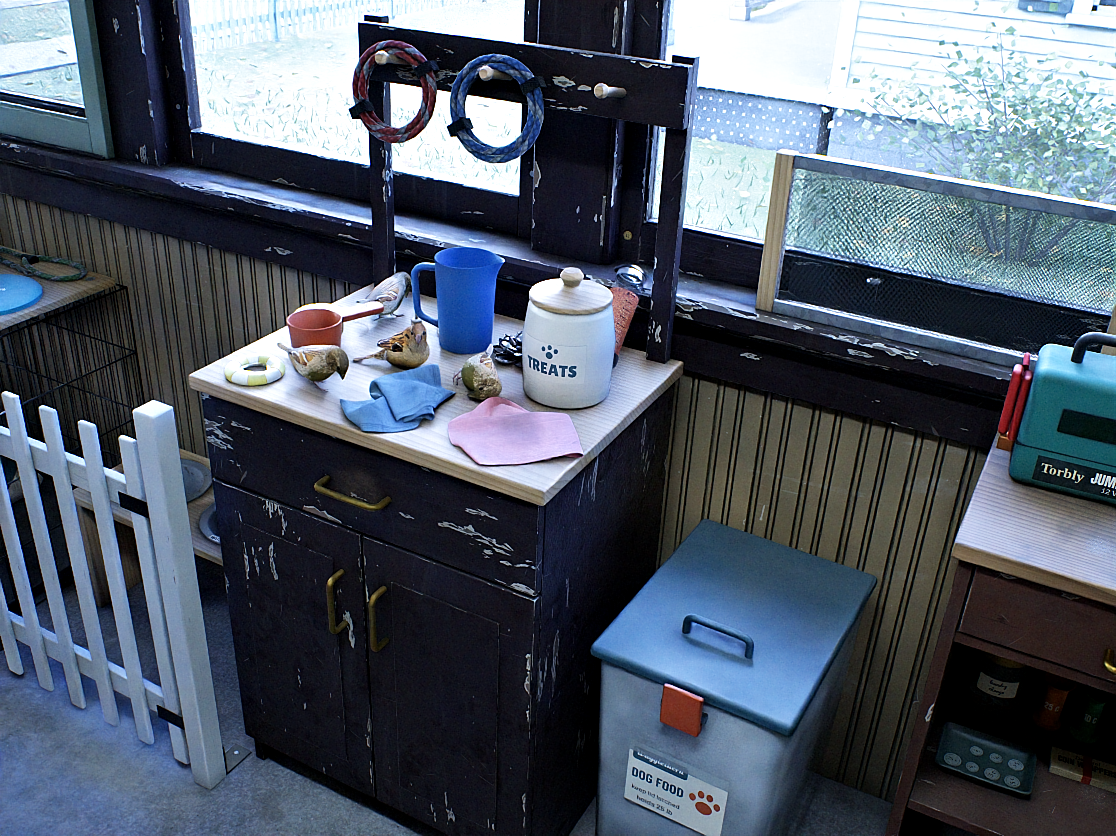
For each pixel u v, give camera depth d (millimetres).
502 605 1541
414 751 1775
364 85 1741
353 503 1551
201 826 1916
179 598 1778
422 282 2043
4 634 2138
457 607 1586
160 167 2280
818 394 1743
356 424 1528
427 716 1721
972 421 1638
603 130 1759
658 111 1570
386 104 1825
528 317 1582
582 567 1637
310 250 2147
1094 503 1395
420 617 1632
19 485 2747
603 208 1818
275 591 1782
